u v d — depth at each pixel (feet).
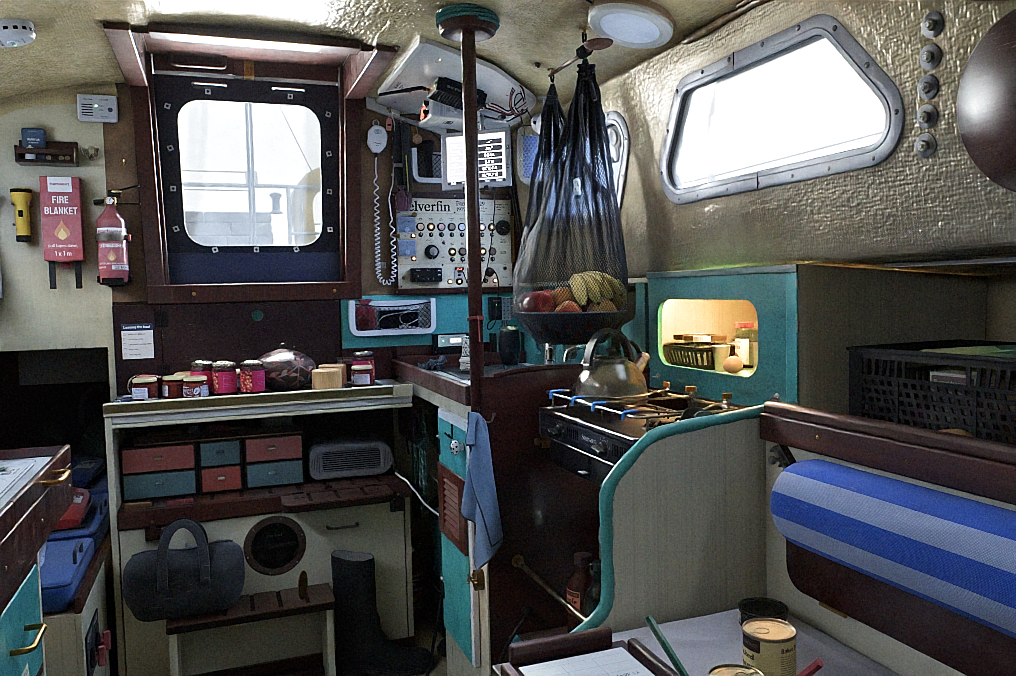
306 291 8.810
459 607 7.006
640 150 6.748
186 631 7.072
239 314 8.600
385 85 8.266
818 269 5.105
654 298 6.723
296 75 8.777
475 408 6.385
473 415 6.217
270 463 8.144
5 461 5.727
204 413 7.601
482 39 6.366
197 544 7.166
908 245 4.395
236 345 8.604
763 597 5.078
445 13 6.069
